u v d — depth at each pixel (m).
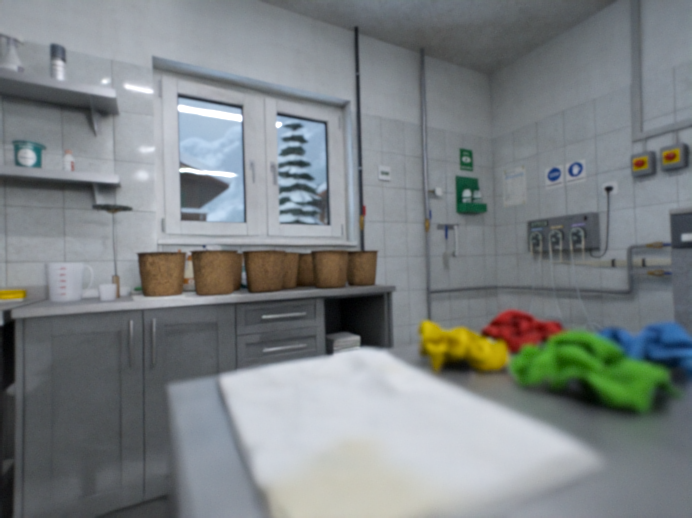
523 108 2.908
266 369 0.393
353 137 2.509
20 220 1.671
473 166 3.052
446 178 2.905
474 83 3.086
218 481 0.218
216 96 2.194
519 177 2.941
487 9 2.361
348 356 0.425
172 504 1.481
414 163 2.756
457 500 0.185
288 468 0.218
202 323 1.498
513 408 0.314
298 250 2.293
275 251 1.637
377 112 2.611
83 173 1.601
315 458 0.227
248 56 2.184
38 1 1.731
